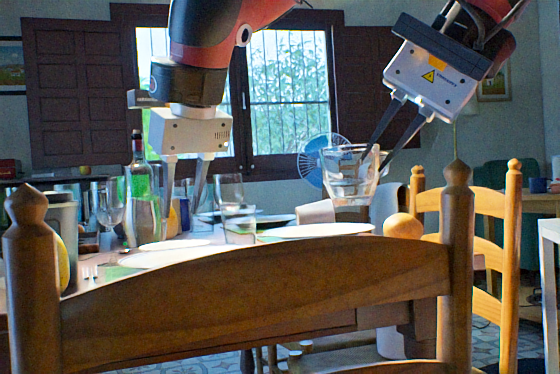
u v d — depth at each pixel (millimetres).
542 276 1392
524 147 4733
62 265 765
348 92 4146
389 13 4329
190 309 393
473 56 634
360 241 457
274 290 419
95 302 370
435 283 505
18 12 3529
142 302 381
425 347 965
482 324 3085
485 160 4614
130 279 378
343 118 4139
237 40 737
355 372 467
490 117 4625
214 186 3805
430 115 720
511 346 1135
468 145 4562
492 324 3072
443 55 648
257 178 3994
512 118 4692
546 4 4675
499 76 4640
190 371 2628
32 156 3454
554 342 1384
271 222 1539
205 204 3776
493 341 2779
